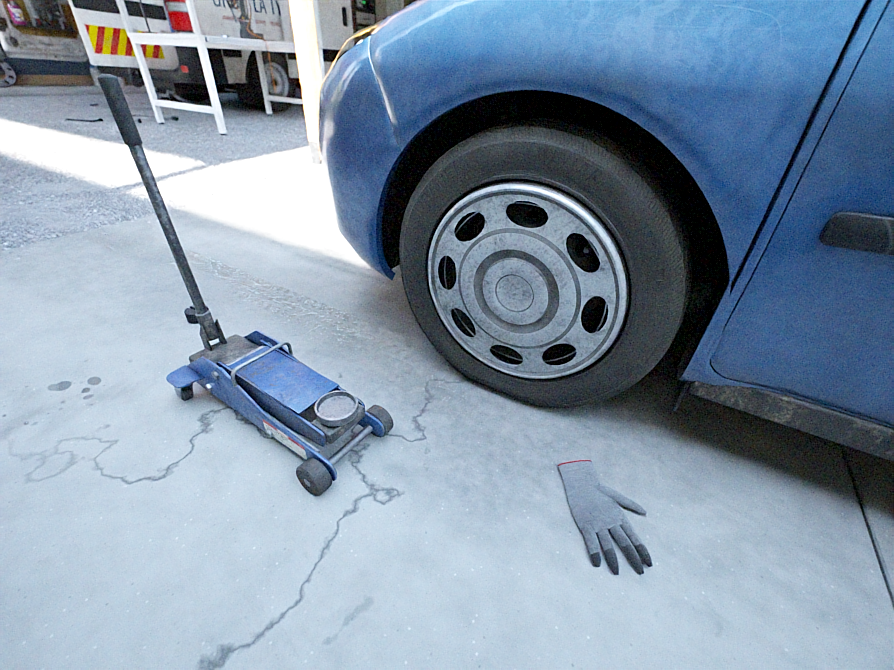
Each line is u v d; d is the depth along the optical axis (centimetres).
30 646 52.0
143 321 114.9
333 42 568.7
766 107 49.5
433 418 88.6
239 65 477.6
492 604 58.5
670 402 96.4
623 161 60.9
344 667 51.7
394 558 63.3
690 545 67.2
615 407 94.1
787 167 52.0
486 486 74.8
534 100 90.2
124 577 59.3
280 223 186.7
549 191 66.8
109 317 115.8
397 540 65.7
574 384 83.2
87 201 201.7
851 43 44.3
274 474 74.9
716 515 72.0
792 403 66.2
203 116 480.7
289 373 79.9
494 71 61.7
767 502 74.7
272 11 490.9
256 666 51.3
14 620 54.3
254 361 82.6
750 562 65.2
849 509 74.2
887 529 71.2
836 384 61.7
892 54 43.1
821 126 48.1
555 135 63.5
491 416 89.8
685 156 54.5
